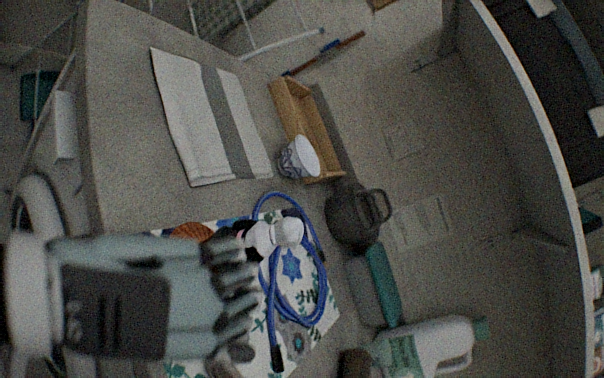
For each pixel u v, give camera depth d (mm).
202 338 97
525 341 530
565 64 315
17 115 777
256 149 471
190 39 421
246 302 125
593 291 352
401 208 687
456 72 608
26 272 58
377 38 696
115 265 83
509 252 563
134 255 88
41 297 59
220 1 740
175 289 91
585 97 302
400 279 692
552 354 475
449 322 537
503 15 361
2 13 545
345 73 743
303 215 528
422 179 662
